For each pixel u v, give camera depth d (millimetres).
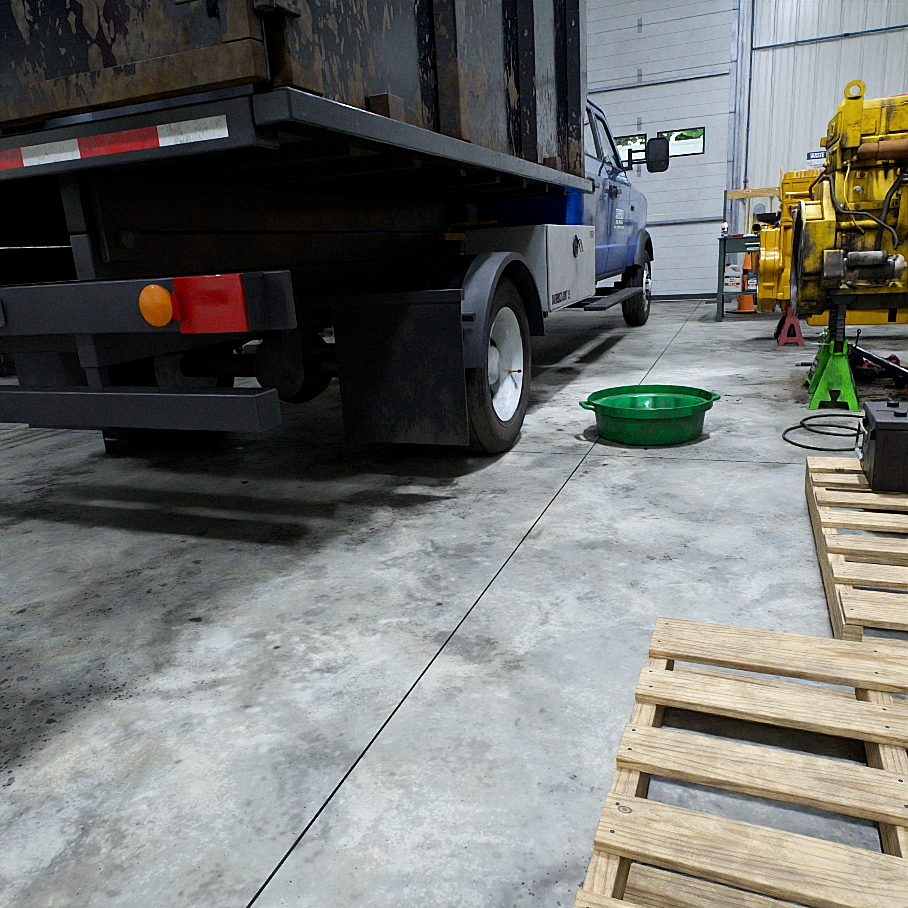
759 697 1274
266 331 2791
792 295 4149
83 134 1772
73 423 2102
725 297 10382
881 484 2202
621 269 7007
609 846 987
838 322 3741
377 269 3596
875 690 1301
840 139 3564
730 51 9544
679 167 10144
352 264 3369
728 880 930
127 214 2104
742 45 9521
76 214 2014
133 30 1615
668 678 1346
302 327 2857
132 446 3804
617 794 1073
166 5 1568
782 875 920
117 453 3827
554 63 3829
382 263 3641
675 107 9957
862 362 4569
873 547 1834
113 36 1638
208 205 2464
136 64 1584
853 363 4603
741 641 1452
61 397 2091
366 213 3469
